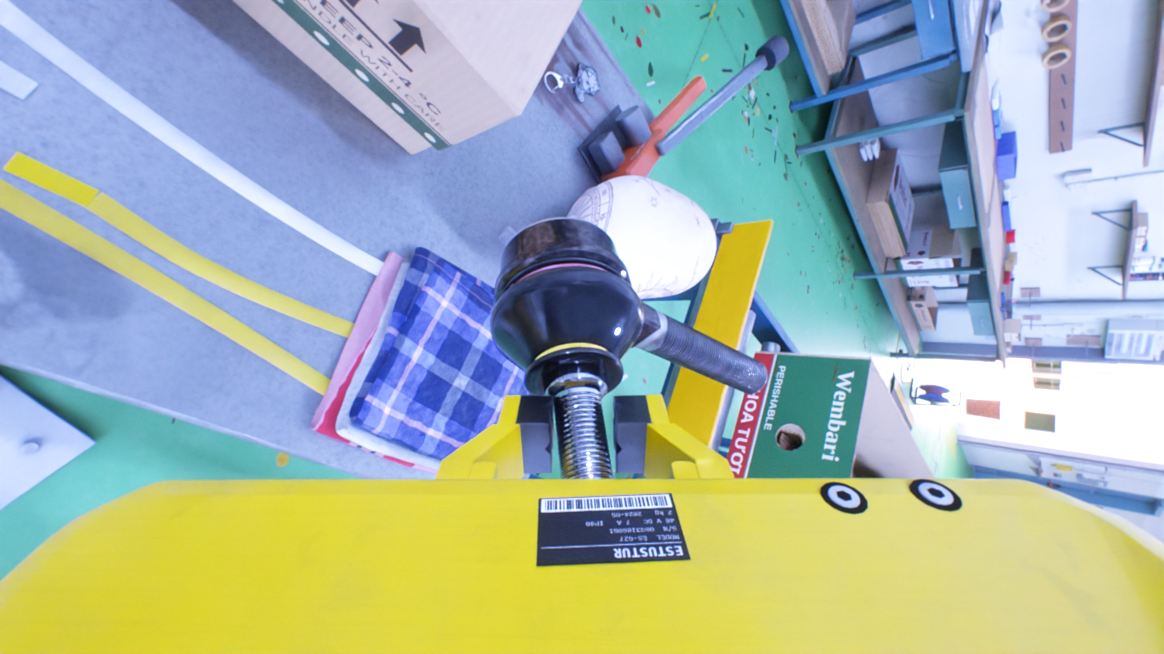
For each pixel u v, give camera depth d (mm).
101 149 291
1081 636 72
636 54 1814
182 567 84
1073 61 2698
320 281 375
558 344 150
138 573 83
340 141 383
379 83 344
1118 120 2898
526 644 71
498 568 82
